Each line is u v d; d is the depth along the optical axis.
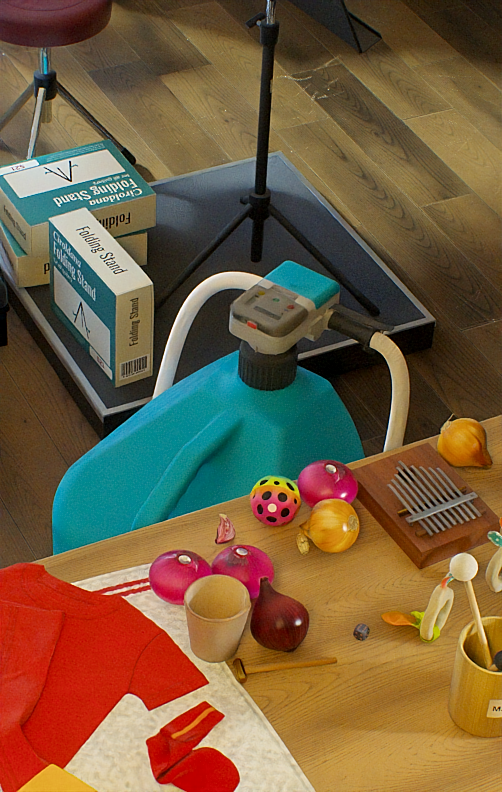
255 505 2.674
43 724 2.411
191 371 4.134
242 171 4.704
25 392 4.184
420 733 2.434
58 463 4.021
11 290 4.367
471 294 4.509
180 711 2.439
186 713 2.425
